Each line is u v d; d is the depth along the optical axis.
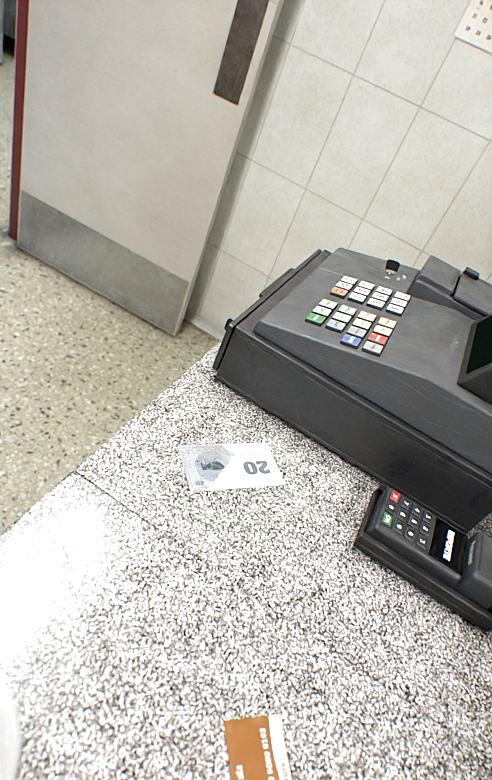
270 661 0.501
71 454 1.721
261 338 0.712
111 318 2.317
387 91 1.689
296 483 0.683
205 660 0.482
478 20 1.497
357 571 0.612
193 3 1.621
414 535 0.620
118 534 0.546
